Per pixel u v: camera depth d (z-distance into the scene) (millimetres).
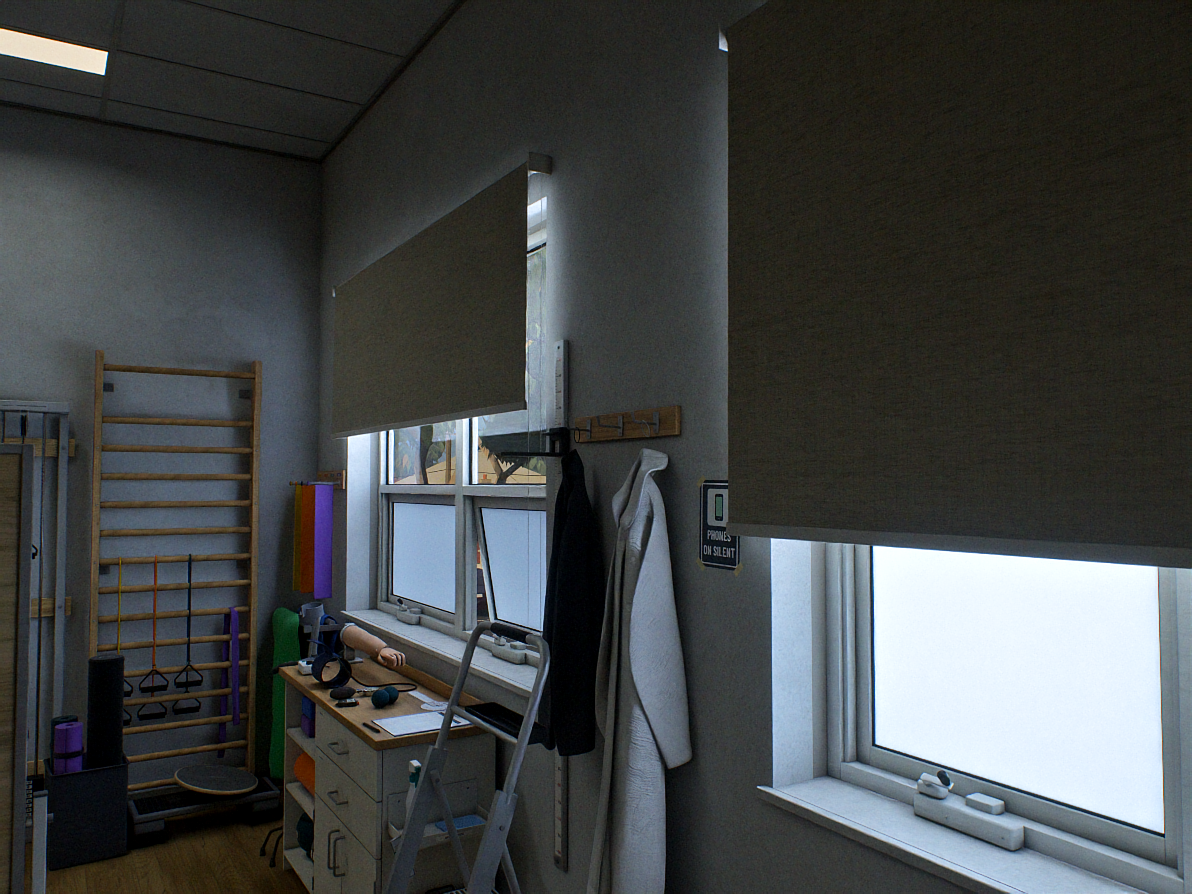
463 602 3871
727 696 2120
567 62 2837
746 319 1970
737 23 2027
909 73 1615
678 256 2319
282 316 5205
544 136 2958
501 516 3713
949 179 1536
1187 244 1212
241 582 4934
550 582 2494
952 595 1861
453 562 4098
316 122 4776
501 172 3232
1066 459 1348
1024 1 1427
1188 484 1204
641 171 2471
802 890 1901
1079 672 1632
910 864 1640
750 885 2038
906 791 1882
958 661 1846
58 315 4619
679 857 2264
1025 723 1719
